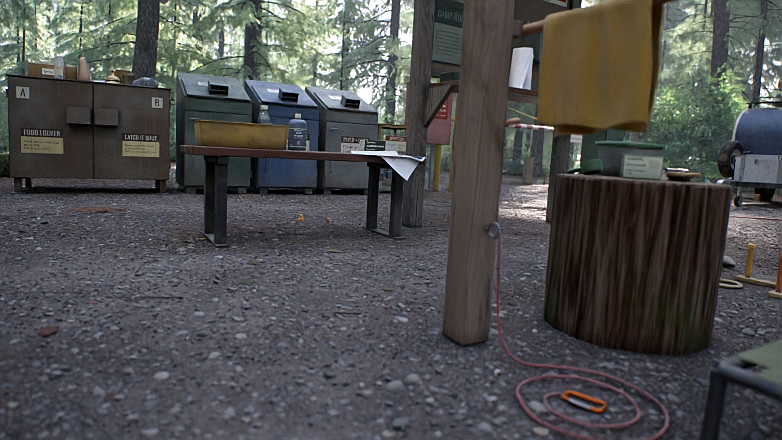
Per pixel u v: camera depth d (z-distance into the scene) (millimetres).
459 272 1259
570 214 1374
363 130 5446
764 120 7798
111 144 4235
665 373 1153
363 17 29695
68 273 1718
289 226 3029
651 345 1260
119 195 4230
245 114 4827
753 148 7886
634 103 968
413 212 3268
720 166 7802
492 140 1215
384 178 6230
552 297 1450
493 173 1231
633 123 1014
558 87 1143
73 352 1088
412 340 1289
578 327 1348
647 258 1242
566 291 1386
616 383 1095
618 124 1005
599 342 1310
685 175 1318
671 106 12516
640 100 958
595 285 1308
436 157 6673
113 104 4201
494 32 1176
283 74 15001
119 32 16110
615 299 1281
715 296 1303
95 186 4934
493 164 1227
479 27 1176
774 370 722
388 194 5850
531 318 1524
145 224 2848
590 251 1311
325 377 1051
